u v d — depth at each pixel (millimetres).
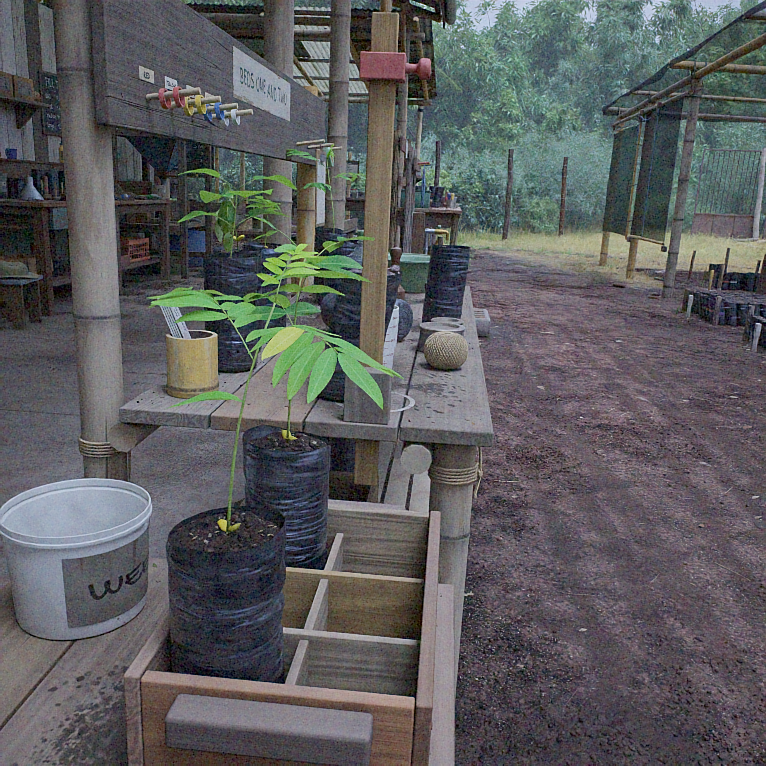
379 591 717
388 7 5622
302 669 598
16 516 792
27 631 753
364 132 36283
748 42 5624
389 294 1030
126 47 940
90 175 942
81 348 1001
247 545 536
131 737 533
